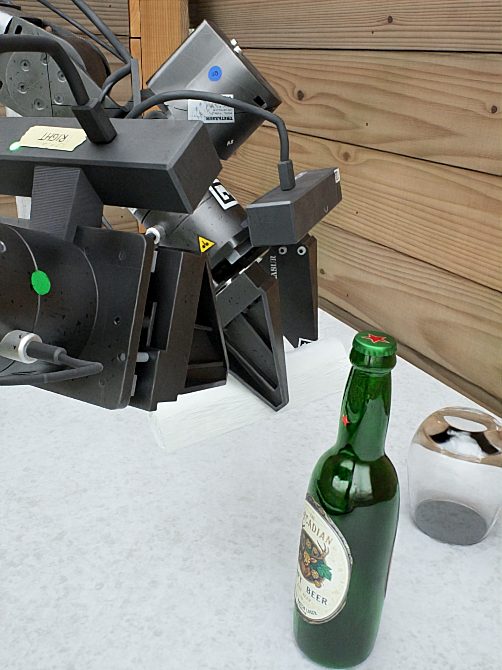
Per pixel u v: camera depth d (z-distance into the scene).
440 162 0.817
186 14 1.236
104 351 0.274
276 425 0.705
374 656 0.437
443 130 0.806
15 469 0.622
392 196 0.912
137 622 0.459
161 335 0.286
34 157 0.290
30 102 0.431
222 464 0.636
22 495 0.586
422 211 0.864
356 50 0.933
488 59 0.734
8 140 0.307
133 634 0.450
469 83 0.761
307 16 1.018
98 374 0.276
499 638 0.453
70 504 0.576
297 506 0.580
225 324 0.429
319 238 1.092
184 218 0.449
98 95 0.426
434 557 0.525
